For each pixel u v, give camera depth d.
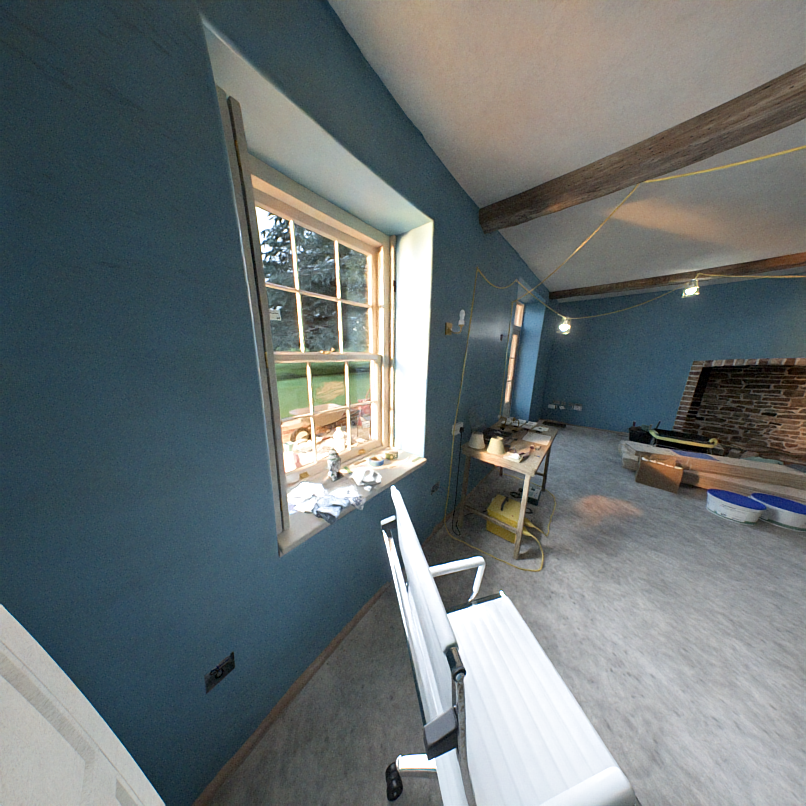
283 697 1.117
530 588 1.681
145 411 0.631
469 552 1.946
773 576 1.923
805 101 1.067
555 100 1.085
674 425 4.400
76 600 0.610
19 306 0.497
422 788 0.968
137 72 0.568
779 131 1.320
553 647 1.374
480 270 2.005
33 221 0.497
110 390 0.585
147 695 0.747
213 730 0.910
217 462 0.764
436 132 1.217
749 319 3.810
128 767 0.451
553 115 1.145
